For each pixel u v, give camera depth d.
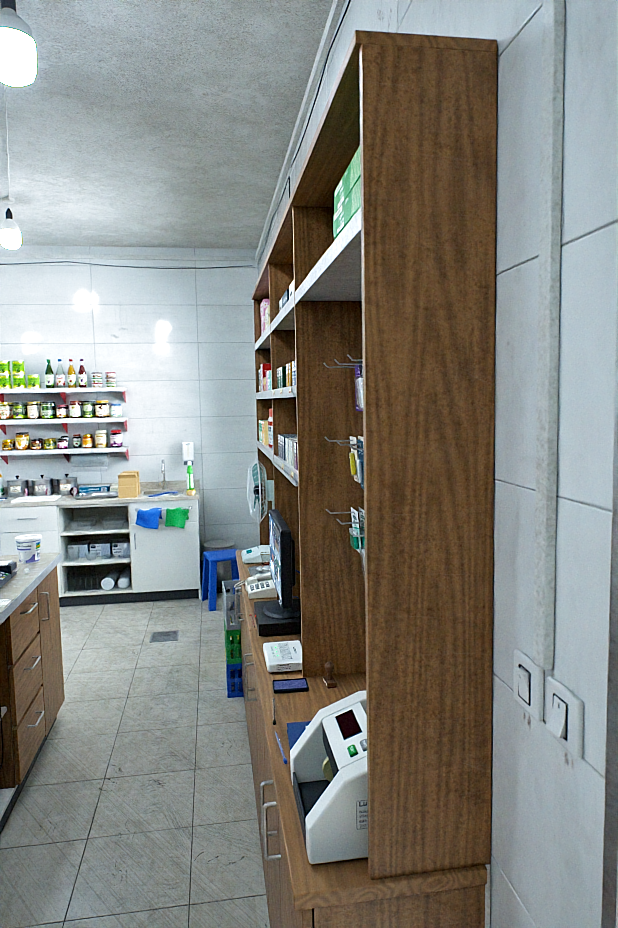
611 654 0.761
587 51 0.776
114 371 5.708
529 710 0.955
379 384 1.024
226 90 2.830
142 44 2.454
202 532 5.957
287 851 1.175
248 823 2.565
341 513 1.775
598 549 0.788
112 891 2.221
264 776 1.957
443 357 1.036
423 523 1.056
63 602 5.353
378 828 1.094
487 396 1.053
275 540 2.298
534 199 0.912
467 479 1.061
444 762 1.101
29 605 2.878
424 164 1.003
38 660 2.852
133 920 2.095
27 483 5.553
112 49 2.484
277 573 2.265
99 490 5.621
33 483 5.513
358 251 1.216
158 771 2.938
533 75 0.903
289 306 1.930
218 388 5.859
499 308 1.032
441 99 0.997
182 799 2.728
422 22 1.341
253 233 5.259
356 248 1.191
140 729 3.319
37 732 2.936
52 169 3.740
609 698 0.768
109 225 4.940
